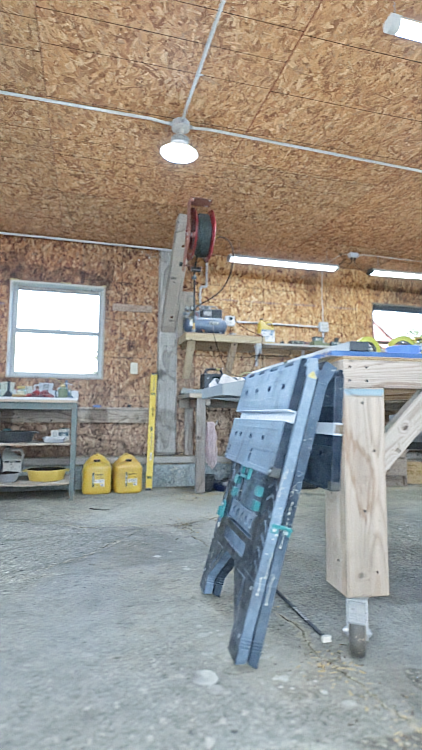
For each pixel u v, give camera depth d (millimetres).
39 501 3937
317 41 2259
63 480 4153
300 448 1458
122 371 4912
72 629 1614
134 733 1092
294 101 2692
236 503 1837
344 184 3656
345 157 3237
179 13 2108
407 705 1207
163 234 4708
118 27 2188
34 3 2066
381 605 1843
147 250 5098
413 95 2632
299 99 2675
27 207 4117
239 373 5252
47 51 2337
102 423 4812
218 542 1893
